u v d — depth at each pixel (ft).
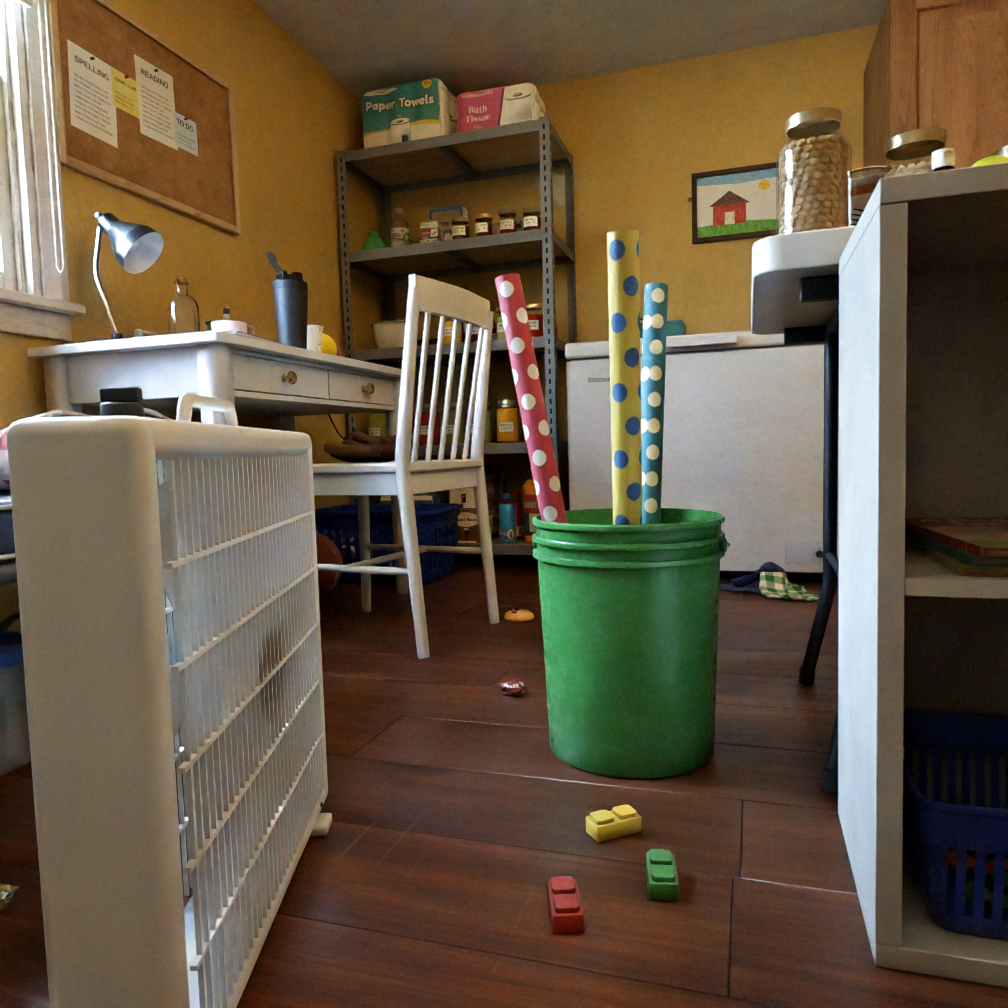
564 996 2.179
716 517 3.653
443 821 3.227
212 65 7.963
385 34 9.365
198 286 7.739
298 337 6.503
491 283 11.162
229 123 8.144
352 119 10.791
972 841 2.211
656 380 4.241
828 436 4.597
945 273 2.910
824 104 9.633
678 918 2.520
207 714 1.925
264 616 2.441
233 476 2.174
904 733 2.999
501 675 5.280
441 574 9.262
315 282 9.839
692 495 8.547
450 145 10.007
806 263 3.090
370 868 2.879
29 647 1.621
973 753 3.008
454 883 2.762
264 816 2.387
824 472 4.648
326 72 10.129
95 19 6.476
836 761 3.368
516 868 2.849
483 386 6.715
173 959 1.694
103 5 6.544
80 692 1.629
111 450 1.596
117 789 1.647
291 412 8.020
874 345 2.201
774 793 3.395
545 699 4.751
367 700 4.834
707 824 3.135
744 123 9.938
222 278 8.094
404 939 2.455
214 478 2.025
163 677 1.671
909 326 2.962
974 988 2.162
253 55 8.628
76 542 1.607
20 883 2.849
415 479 5.875
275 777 2.524
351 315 10.323
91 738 1.637
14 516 1.605
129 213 6.879
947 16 7.529
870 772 2.324
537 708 4.592
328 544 8.042
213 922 1.915
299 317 6.490
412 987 2.234
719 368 8.353
